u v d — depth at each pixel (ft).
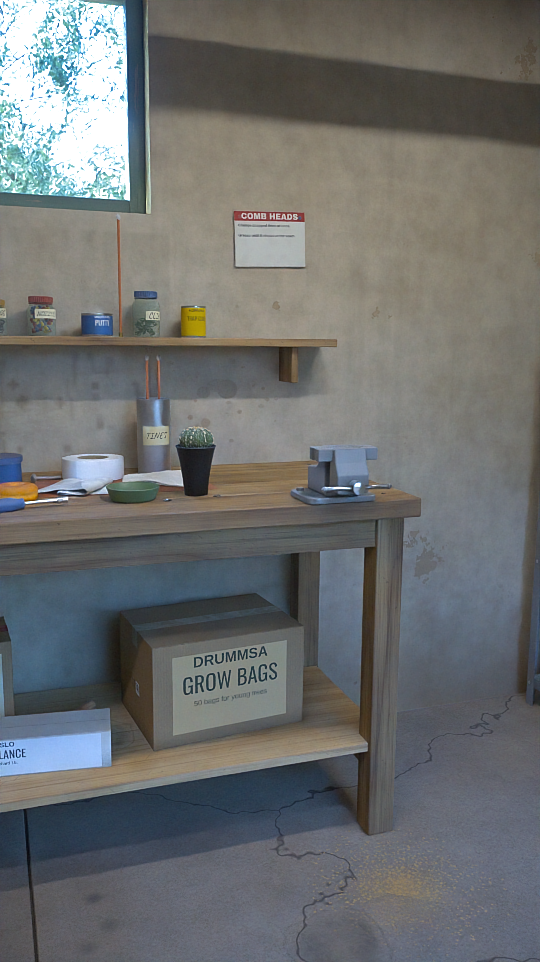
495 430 8.784
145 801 7.172
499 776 7.638
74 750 6.115
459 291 8.365
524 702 9.223
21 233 6.932
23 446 7.228
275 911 5.799
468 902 5.910
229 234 7.512
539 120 8.343
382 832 6.733
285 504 5.909
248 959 5.345
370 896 5.955
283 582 8.260
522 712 8.972
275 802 7.174
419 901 5.916
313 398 8.039
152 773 6.109
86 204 7.279
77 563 5.579
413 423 8.441
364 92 7.708
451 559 8.872
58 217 7.004
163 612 7.132
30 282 7.023
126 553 5.679
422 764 7.844
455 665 9.120
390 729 6.590
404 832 6.750
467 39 7.953
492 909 5.839
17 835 6.663
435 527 8.739
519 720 8.780
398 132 7.881
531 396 8.860
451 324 8.397
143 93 7.279
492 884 6.109
